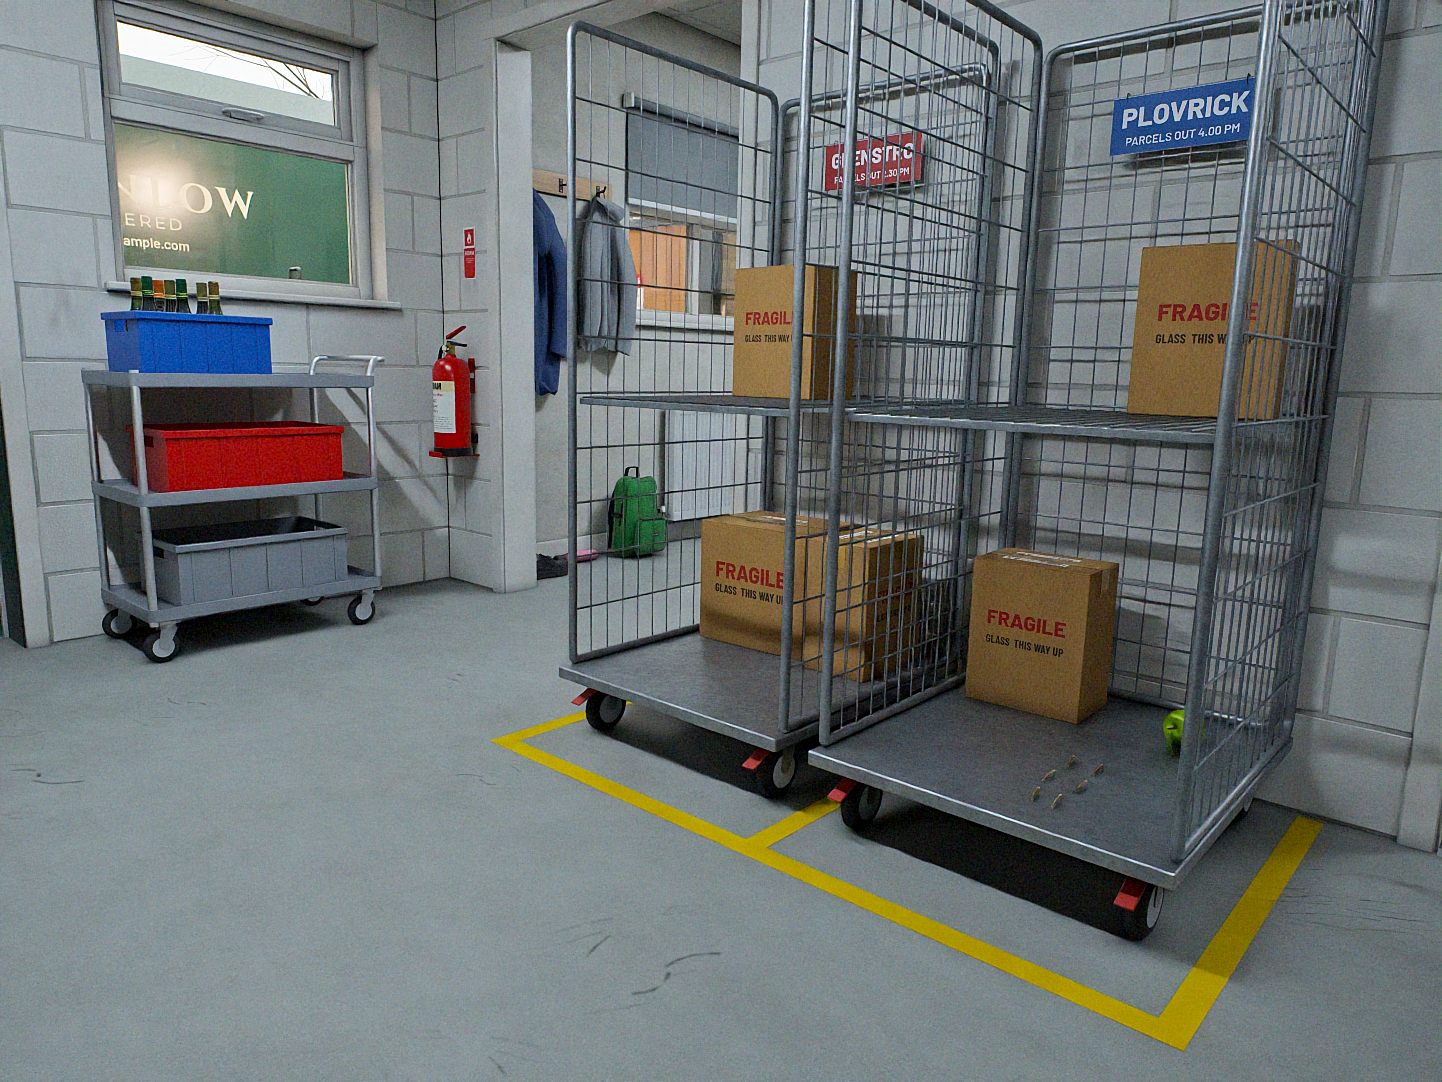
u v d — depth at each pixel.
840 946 1.587
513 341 3.834
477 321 3.882
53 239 2.996
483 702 2.687
